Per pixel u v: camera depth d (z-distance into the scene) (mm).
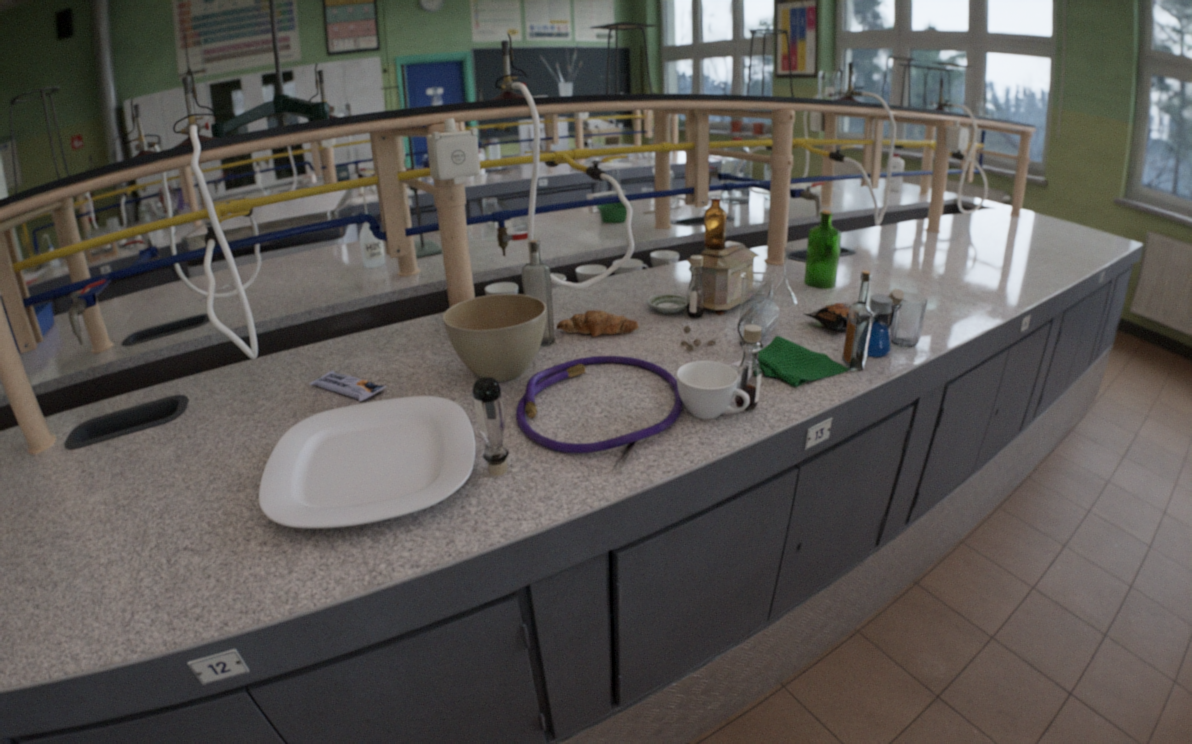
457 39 6398
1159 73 2531
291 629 539
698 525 858
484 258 1782
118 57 4505
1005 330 1207
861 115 2171
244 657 520
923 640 1377
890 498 1234
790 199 2613
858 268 1571
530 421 887
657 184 2003
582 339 1167
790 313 1259
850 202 2567
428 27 6169
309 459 785
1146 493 1736
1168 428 2112
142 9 4436
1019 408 1574
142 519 662
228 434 870
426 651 679
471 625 700
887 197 1753
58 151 4495
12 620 457
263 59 5379
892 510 1253
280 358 1149
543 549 677
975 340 1118
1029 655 1248
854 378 967
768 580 1050
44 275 2414
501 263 1717
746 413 881
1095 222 3241
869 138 2106
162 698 480
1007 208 2625
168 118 4829
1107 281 1741
